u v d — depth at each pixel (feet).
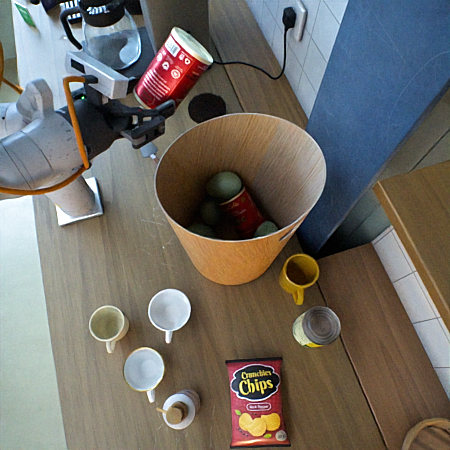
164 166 1.913
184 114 3.240
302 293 2.350
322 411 2.315
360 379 2.389
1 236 5.952
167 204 2.023
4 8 6.562
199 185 2.474
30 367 5.162
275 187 2.392
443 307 1.096
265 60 3.495
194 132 1.987
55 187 1.371
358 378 2.397
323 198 2.240
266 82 3.385
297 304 2.398
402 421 2.288
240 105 3.308
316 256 4.200
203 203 2.589
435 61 1.081
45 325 5.394
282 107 3.269
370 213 2.742
